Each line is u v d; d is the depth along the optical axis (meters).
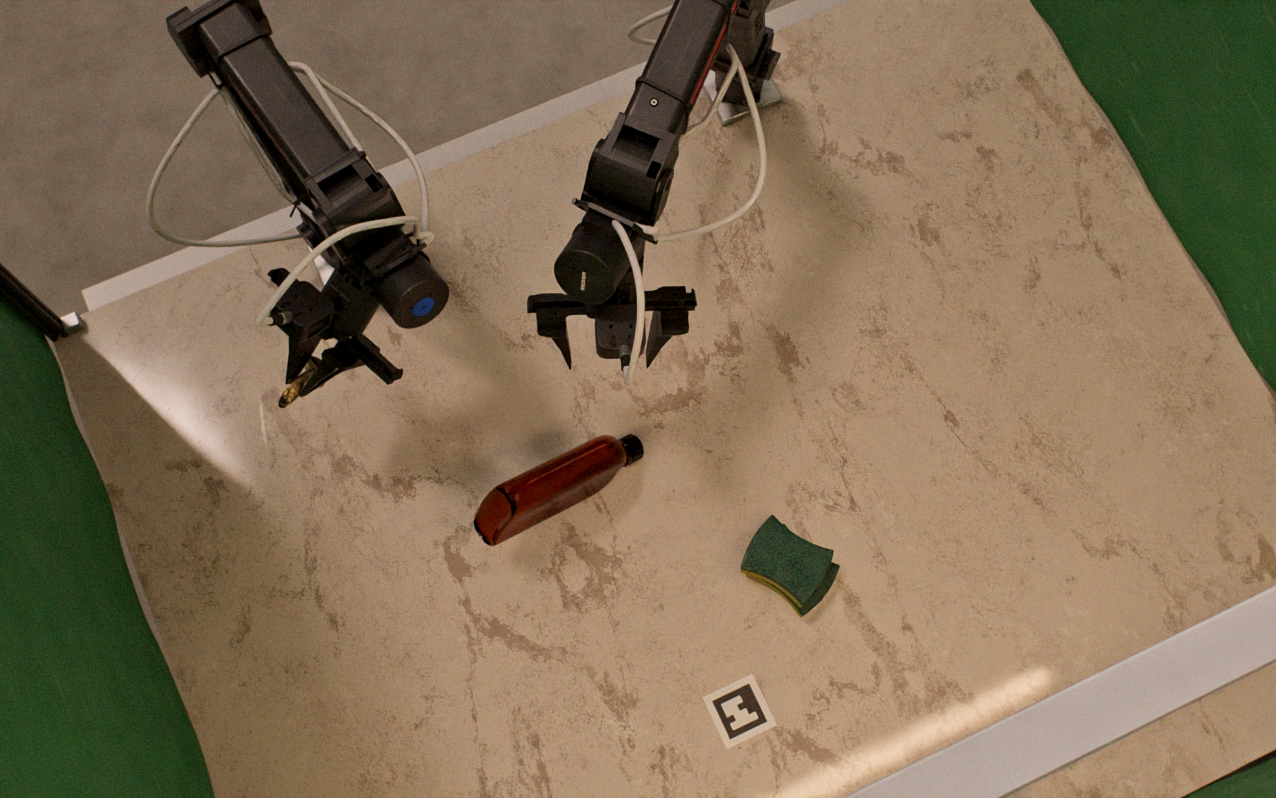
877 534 1.684
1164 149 1.746
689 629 1.649
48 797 1.119
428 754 1.605
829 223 1.798
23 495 1.389
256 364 1.735
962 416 1.727
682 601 1.658
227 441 1.707
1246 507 1.699
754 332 1.755
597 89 1.852
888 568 1.672
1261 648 0.816
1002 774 0.794
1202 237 1.746
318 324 1.411
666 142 1.353
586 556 1.672
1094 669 1.642
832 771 1.605
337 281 1.453
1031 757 0.797
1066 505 1.697
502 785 1.596
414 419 1.717
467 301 1.762
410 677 1.629
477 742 1.609
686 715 1.621
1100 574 1.673
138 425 1.711
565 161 1.818
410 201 1.800
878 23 1.881
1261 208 1.612
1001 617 1.657
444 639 1.642
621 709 1.622
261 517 1.681
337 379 1.731
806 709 1.624
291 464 1.700
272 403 1.721
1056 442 1.719
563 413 1.722
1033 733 0.801
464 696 1.624
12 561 1.275
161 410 1.717
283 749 1.605
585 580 1.664
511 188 1.806
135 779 1.342
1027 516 1.692
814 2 1.893
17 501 1.364
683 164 1.819
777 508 1.691
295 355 1.507
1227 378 1.745
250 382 1.728
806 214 1.801
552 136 1.828
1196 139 1.671
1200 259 1.773
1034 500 1.698
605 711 1.621
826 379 1.738
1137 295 1.775
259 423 1.714
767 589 1.663
